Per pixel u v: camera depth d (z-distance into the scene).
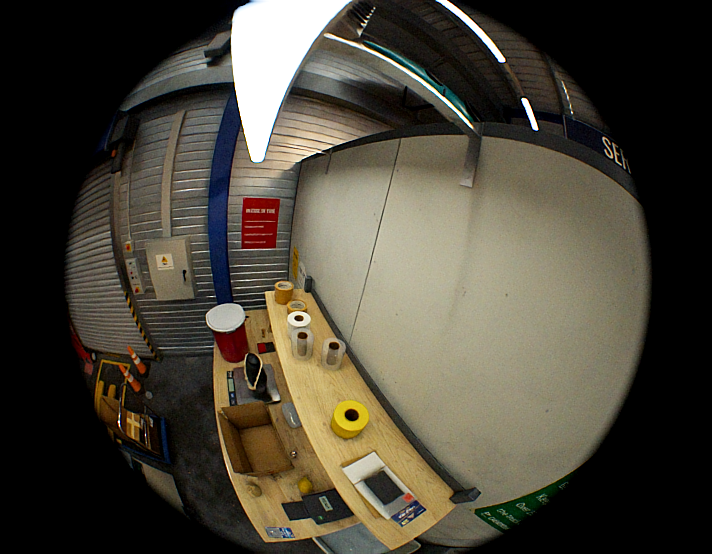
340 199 0.794
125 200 0.554
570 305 0.152
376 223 0.587
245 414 0.655
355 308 0.730
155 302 1.161
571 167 0.107
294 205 1.601
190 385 1.327
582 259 0.129
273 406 0.927
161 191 0.831
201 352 1.732
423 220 0.426
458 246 0.351
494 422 0.243
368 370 0.672
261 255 1.695
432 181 0.386
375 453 0.370
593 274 0.110
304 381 0.589
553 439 0.096
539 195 0.185
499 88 1.593
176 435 0.686
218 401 0.789
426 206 0.413
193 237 1.227
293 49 0.057
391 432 0.462
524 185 0.206
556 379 0.151
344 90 1.075
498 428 0.229
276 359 1.281
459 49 0.977
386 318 0.570
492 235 0.282
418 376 0.455
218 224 1.208
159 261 0.988
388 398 0.569
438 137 0.341
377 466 0.330
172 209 0.986
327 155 0.918
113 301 0.677
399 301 0.518
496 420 0.240
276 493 0.403
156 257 0.954
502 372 0.257
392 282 0.540
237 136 1.015
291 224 1.707
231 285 1.651
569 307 0.153
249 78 0.085
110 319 0.646
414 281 0.467
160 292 1.082
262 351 1.291
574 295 0.145
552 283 0.185
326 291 0.981
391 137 0.478
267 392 0.964
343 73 1.048
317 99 1.148
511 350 0.248
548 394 0.156
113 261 0.607
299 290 1.126
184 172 0.905
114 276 0.651
